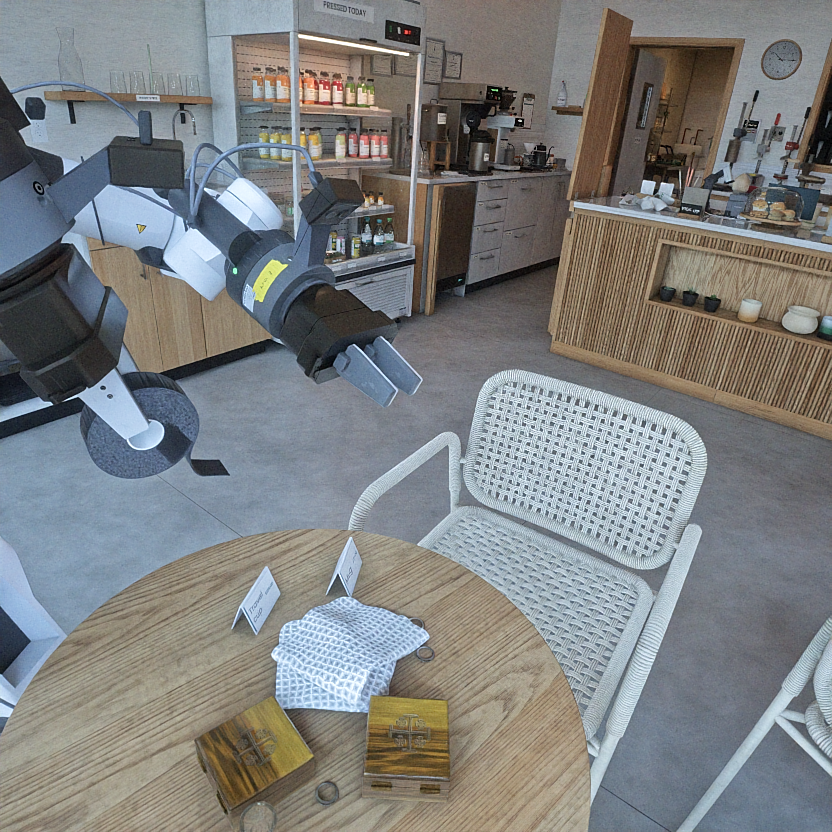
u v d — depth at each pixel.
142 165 0.331
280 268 0.533
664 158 8.527
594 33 5.306
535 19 5.143
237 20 2.712
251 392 2.895
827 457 2.653
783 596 1.820
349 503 2.136
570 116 5.720
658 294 3.273
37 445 2.347
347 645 0.626
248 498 2.125
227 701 0.596
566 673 1.012
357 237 3.484
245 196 0.569
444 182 3.856
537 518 1.320
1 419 2.304
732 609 1.761
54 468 2.211
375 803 0.515
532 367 3.402
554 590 1.203
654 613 0.848
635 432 1.169
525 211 4.903
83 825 0.477
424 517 2.089
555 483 1.290
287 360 3.279
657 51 7.601
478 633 0.699
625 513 1.209
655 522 2.139
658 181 9.409
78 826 0.476
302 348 0.507
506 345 3.701
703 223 2.816
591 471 1.238
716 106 8.934
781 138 4.688
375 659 0.606
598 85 2.973
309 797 0.516
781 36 4.442
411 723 0.545
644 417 1.141
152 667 0.626
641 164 6.328
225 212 0.531
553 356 3.581
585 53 5.420
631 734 1.375
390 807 0.512
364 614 0.698
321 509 2.094
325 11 2.619
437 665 0.654
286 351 3.396
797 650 1.624
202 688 0.608
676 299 3.204
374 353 0.554
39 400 2.447
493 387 1.299
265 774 0.492
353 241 3.493
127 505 2.041
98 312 0.379
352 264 3.322
